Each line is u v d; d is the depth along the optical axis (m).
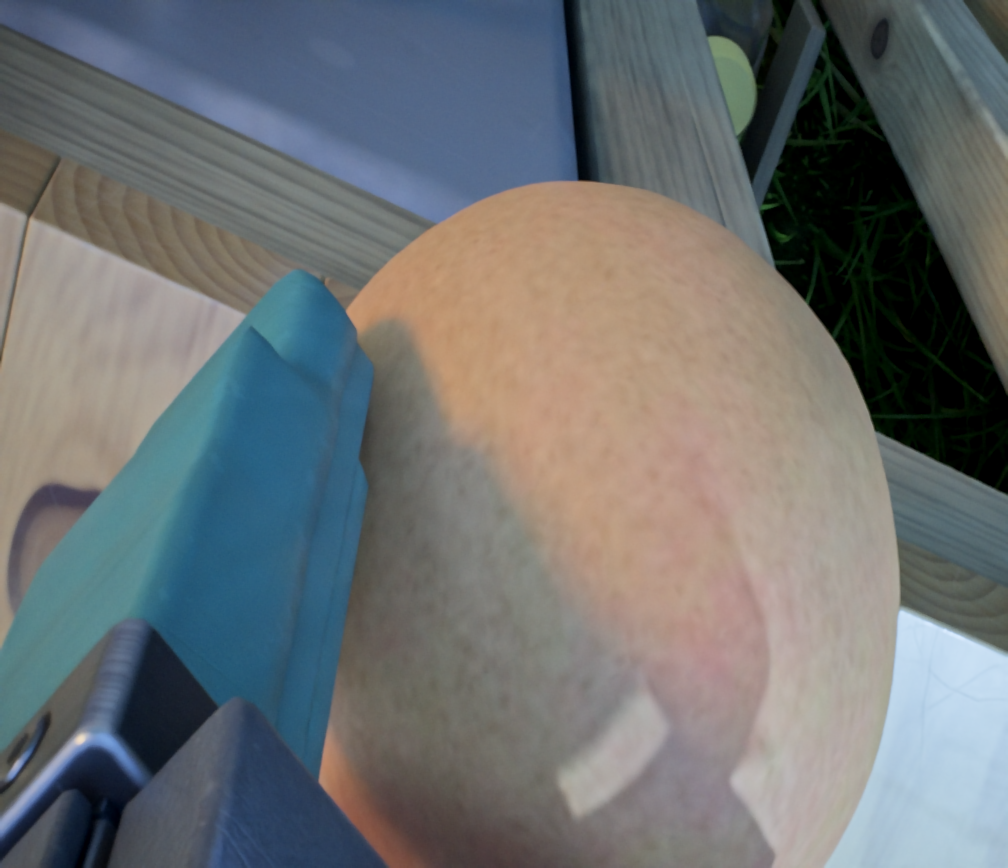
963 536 0.266
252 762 0.076
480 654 0.147
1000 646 0.233
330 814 0.080
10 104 0.223
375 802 0.156
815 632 0.151
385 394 0.159
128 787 0.082
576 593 0.145
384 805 0.155
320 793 0.080
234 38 0.289
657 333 0.155
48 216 0.197
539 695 0.145
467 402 0.153
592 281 0.158
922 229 1.192
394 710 0.152
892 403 1.237
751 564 0.148
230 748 0.075
